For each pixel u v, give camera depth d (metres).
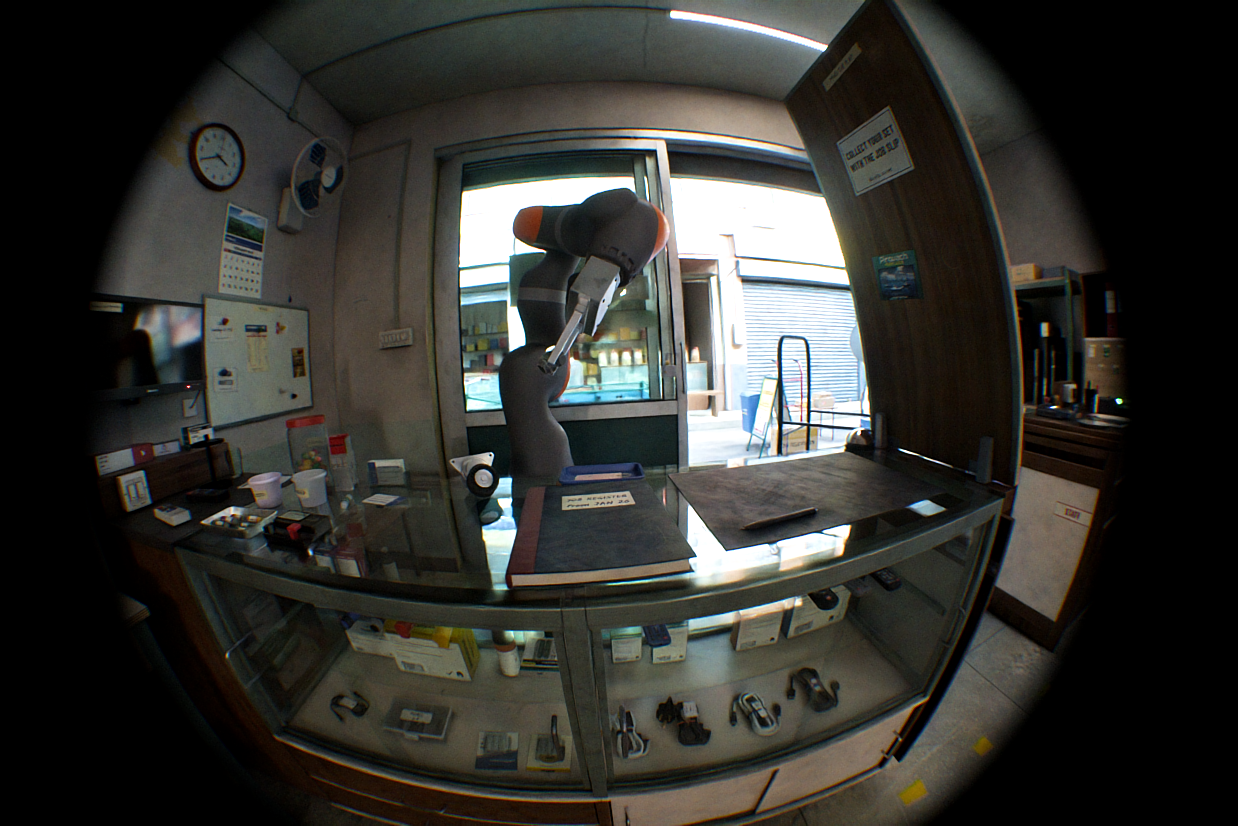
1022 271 1.273
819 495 0.561
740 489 0.641
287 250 1.309
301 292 1.477
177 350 0.614
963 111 1.168
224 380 0.963
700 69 1.543
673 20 1.147
